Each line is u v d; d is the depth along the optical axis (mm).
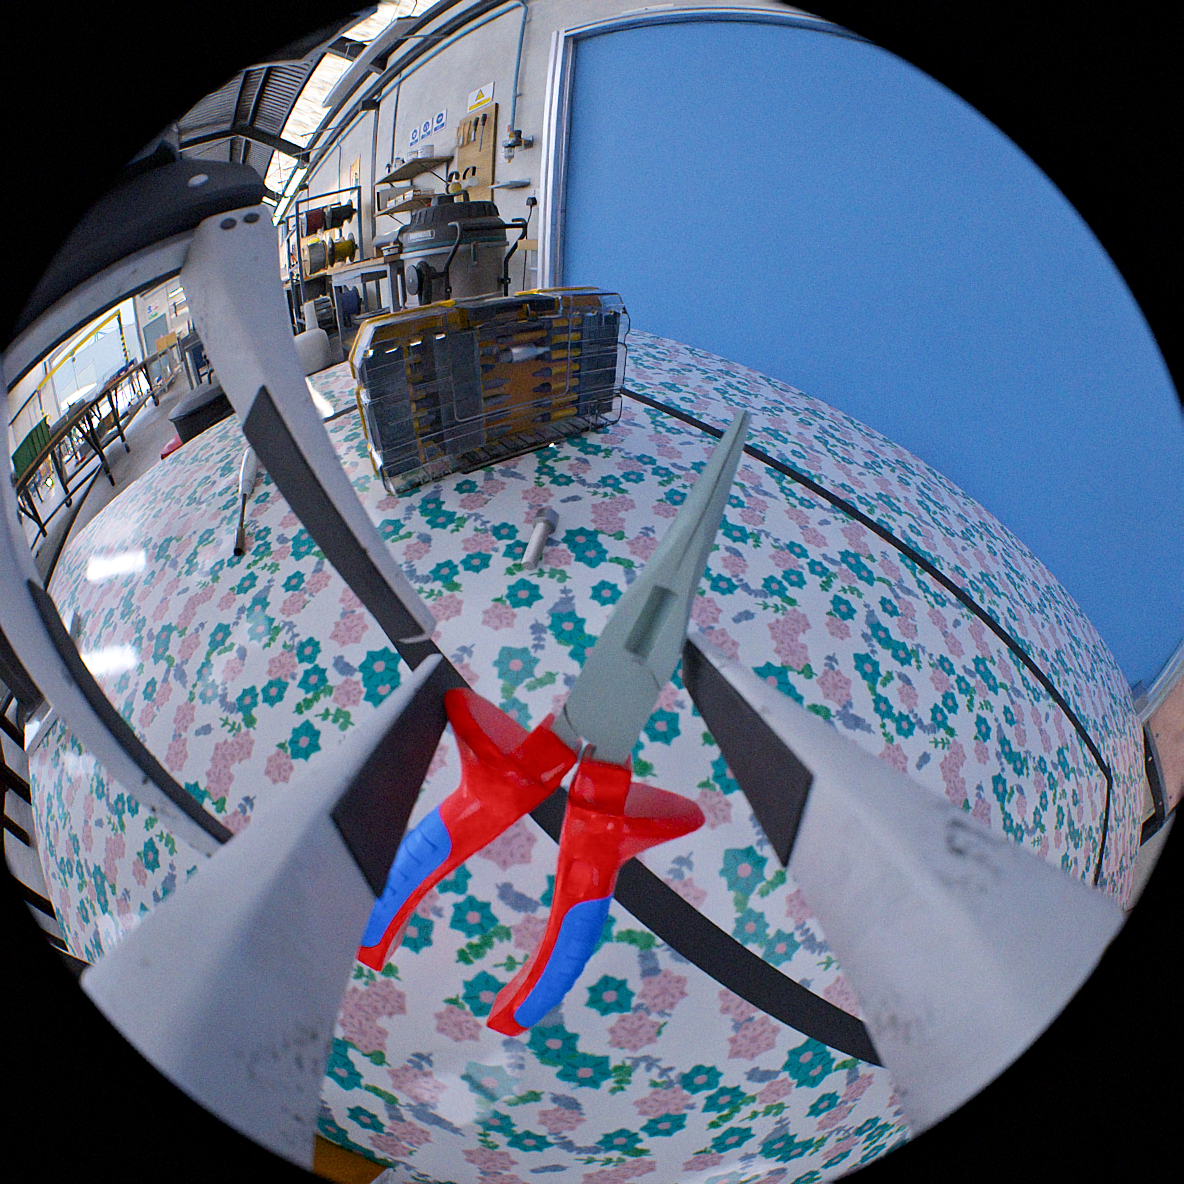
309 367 2612
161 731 159
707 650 86
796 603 254
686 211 473
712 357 617
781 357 546
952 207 162
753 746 58
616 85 300
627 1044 96
